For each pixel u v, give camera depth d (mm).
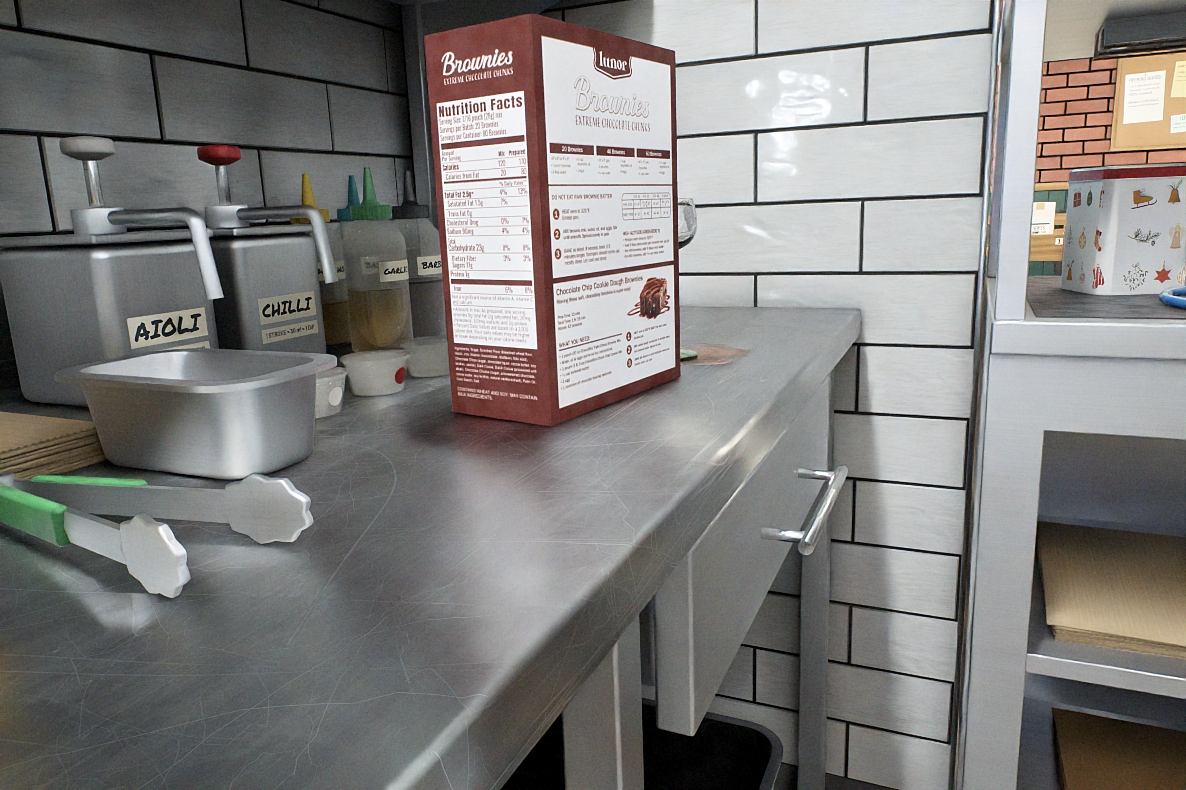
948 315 1154
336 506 457
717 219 1259
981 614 985
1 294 819
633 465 509
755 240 1242
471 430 606
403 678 285
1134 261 1050
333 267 835
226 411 489
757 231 1238
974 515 1167
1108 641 995
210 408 490
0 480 454
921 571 1242
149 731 261
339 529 423
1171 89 5187
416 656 299
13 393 813
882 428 1223
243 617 333
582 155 607
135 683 288
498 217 595
